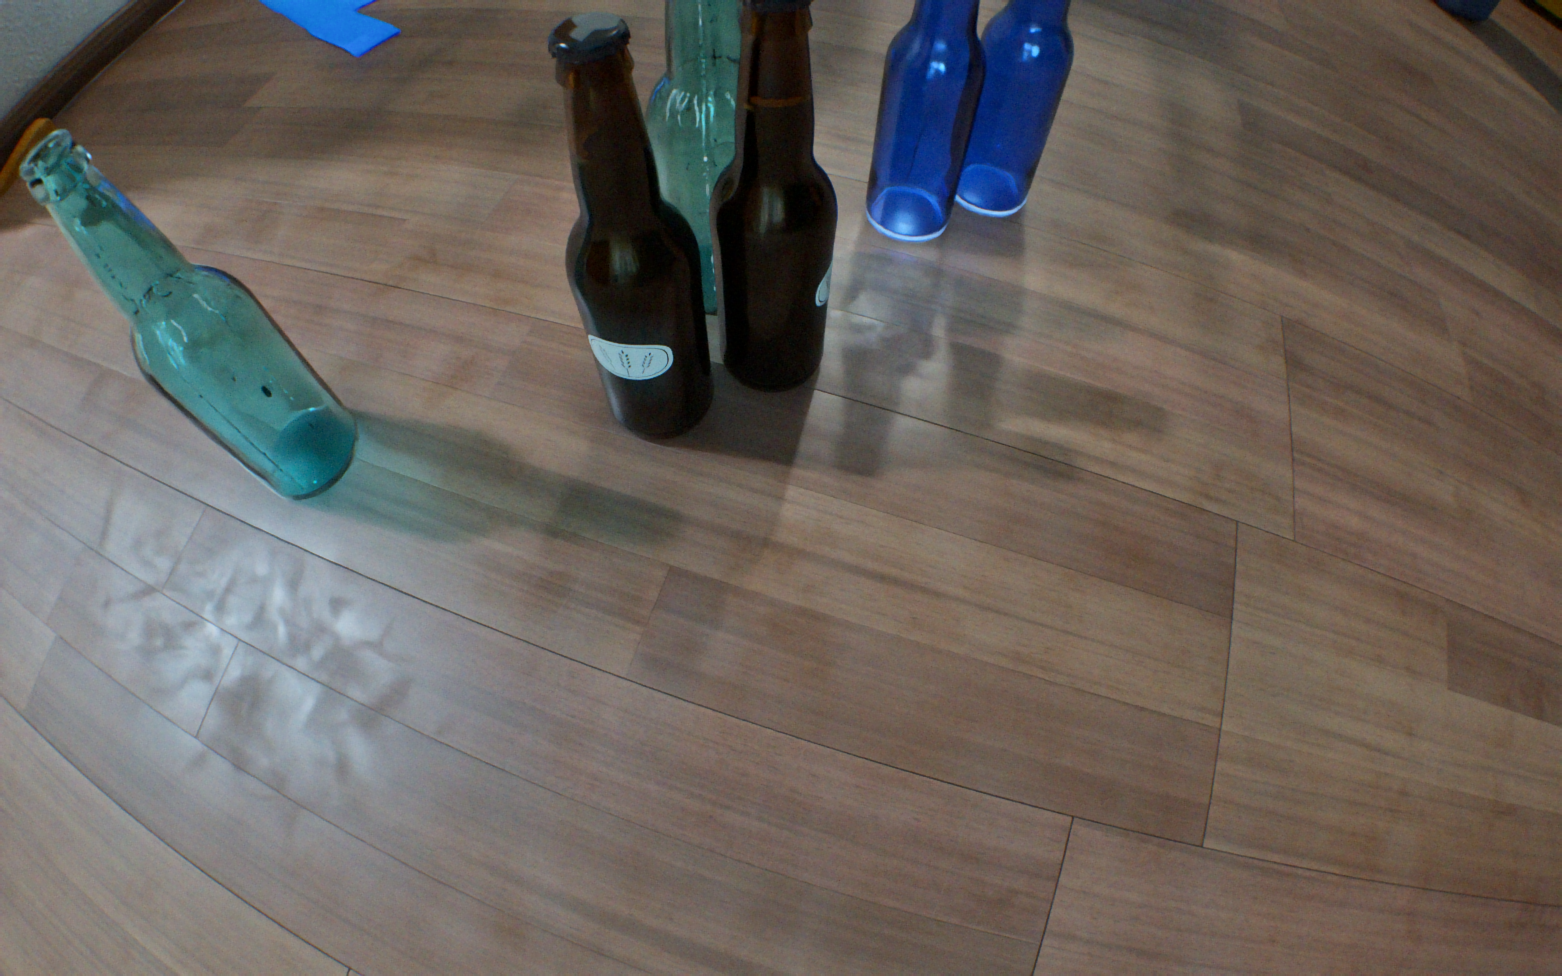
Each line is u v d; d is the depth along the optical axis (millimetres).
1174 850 311
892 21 607
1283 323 453
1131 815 320
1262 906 296
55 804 305
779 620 364
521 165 512
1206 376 430
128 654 348
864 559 378
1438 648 349
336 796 322
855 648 358
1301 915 291
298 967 284
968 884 309
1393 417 421
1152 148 533
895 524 386
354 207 500
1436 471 403
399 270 468
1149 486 396
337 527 385
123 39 695
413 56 598
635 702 346
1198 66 604
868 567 376
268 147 547
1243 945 288
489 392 422
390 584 371
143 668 345
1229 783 324
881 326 442
